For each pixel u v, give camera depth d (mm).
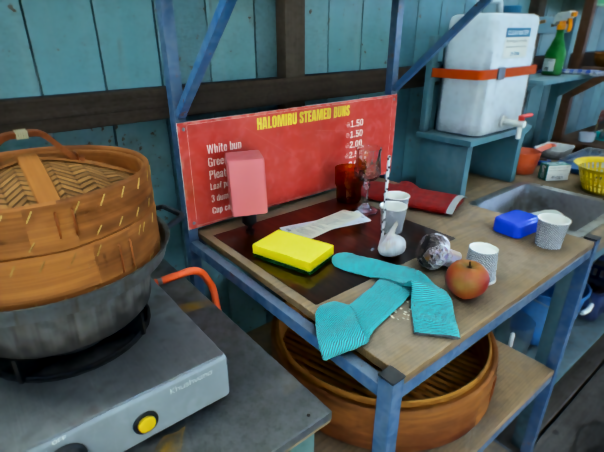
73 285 470
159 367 555
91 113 911
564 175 1627
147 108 979
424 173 1510
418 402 839
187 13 1011
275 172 1078
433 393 1017
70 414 488
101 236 476
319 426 589
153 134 1054
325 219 1057
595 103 2755
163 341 603
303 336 706
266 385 642
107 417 493
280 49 1173
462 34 1316
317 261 825
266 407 604
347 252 898
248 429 571
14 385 530
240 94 1114
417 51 1550
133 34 954
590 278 2010
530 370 1082
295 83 1210
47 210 429
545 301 1487
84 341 523
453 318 678
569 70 1732
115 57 947
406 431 847
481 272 700
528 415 1380
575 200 1476
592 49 2464
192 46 1043
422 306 708
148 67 996
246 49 1134
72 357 574
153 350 586
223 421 583
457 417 865
